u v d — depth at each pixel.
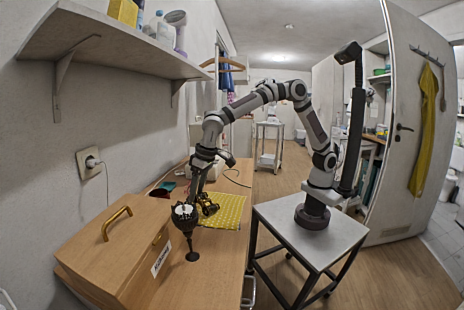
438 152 0.718
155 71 0.585
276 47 3.000
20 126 0.160
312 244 0.553
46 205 0.231
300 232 0.626
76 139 0.330
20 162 0.166
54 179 0.262
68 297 0.214
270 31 2.250
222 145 0.953
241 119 2.993
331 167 0.581
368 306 0.577
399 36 0.562
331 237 0.573
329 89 2.505
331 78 2.370
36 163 0.210
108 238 0.244
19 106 0.149
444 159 0.712
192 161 0.476
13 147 0.147
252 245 0.894
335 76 2.275
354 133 0.488
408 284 0.566
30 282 0.123
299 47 2.821
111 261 0.197
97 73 0.363
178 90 0.935
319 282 0.878
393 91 0.727
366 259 0.957
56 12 0.081
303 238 0.591
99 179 0.422
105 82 0.404
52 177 0.256
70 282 0.198
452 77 0.482
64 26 0.120
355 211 1.557
